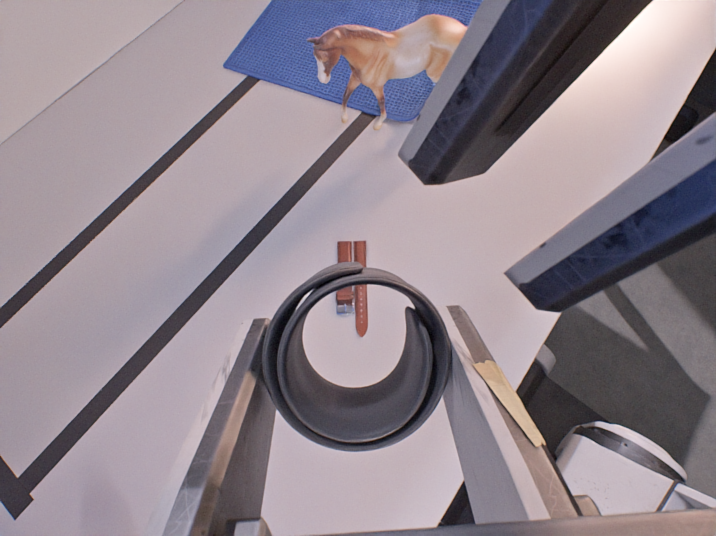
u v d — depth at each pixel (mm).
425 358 84
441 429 344
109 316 399
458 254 406
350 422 89
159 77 523
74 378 377
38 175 471
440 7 544
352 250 414
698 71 482
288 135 476
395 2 552
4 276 422
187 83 516
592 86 481
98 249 429
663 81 479
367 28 341
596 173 434
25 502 338
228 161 465
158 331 390
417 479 331
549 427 876
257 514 74
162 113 499
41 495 340
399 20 538
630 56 496
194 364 376
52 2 452
